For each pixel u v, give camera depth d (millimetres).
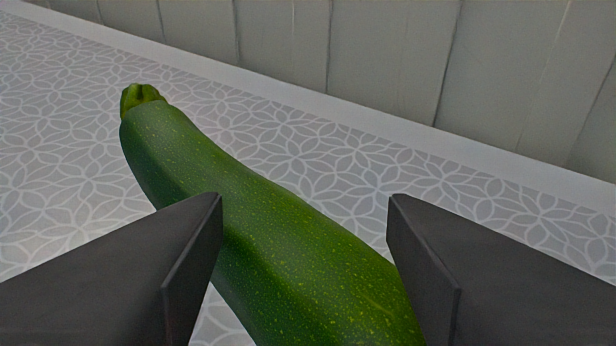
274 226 148
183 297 98
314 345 123
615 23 443
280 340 131
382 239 313
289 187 356
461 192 356
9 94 462
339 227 154
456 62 554
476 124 582
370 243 310
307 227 147
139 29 819
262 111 446
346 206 340
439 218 124
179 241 106
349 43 617
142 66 520
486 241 108
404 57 579
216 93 473
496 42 517
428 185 361
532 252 101
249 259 145
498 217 334
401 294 127
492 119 567
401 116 627
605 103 490
